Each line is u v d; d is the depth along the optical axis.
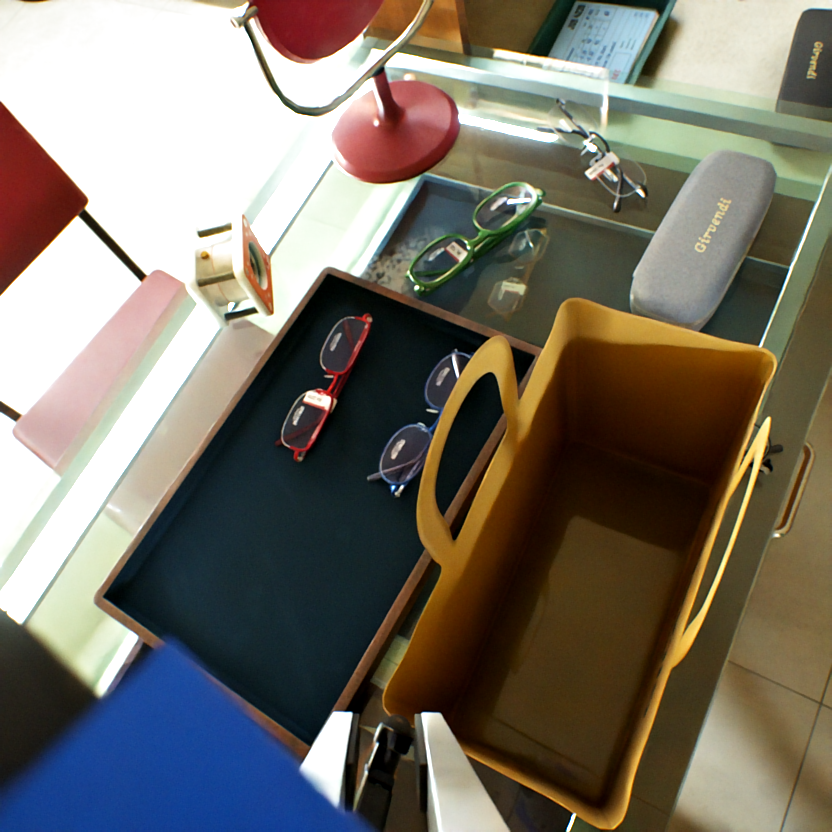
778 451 0.520
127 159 2.180
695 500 0.525
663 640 0.447
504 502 0.419
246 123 2.135
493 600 0.489
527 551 0.533
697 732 0.470
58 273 2.038
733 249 0.553
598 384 0.464
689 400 0.430
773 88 0.835
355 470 0.580
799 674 1.249
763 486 0.525
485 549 0.415
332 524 0.565
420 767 0.172
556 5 0.925
